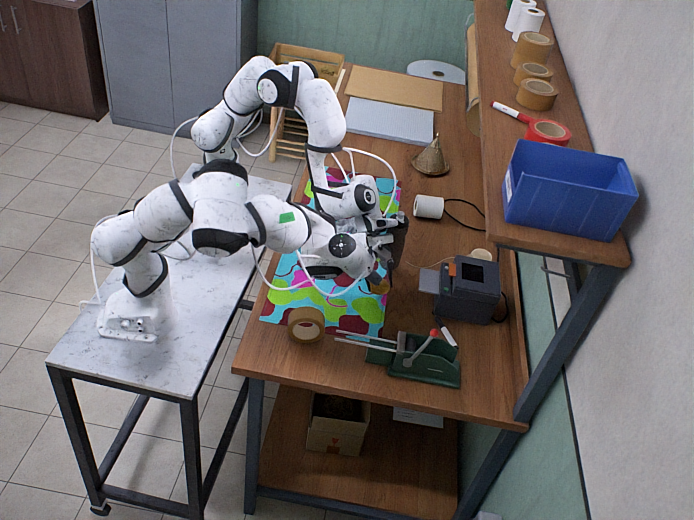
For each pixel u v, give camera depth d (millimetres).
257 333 1757
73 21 3679
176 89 3914
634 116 1381
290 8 3879
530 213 1240
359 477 2220
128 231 1433
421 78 3246
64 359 1586
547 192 1199
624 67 1502
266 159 4101
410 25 3840
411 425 2419
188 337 1697
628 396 1151
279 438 2295
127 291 1643
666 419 1008
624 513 1083
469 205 2406
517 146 1301
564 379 1484
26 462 2300
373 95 3013
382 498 2171
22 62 3921
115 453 2152
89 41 3833
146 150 3985
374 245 1629
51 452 2342
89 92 3990
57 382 1630
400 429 2398
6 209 3361
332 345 1761
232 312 1799
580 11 1980
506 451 1748
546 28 2245
